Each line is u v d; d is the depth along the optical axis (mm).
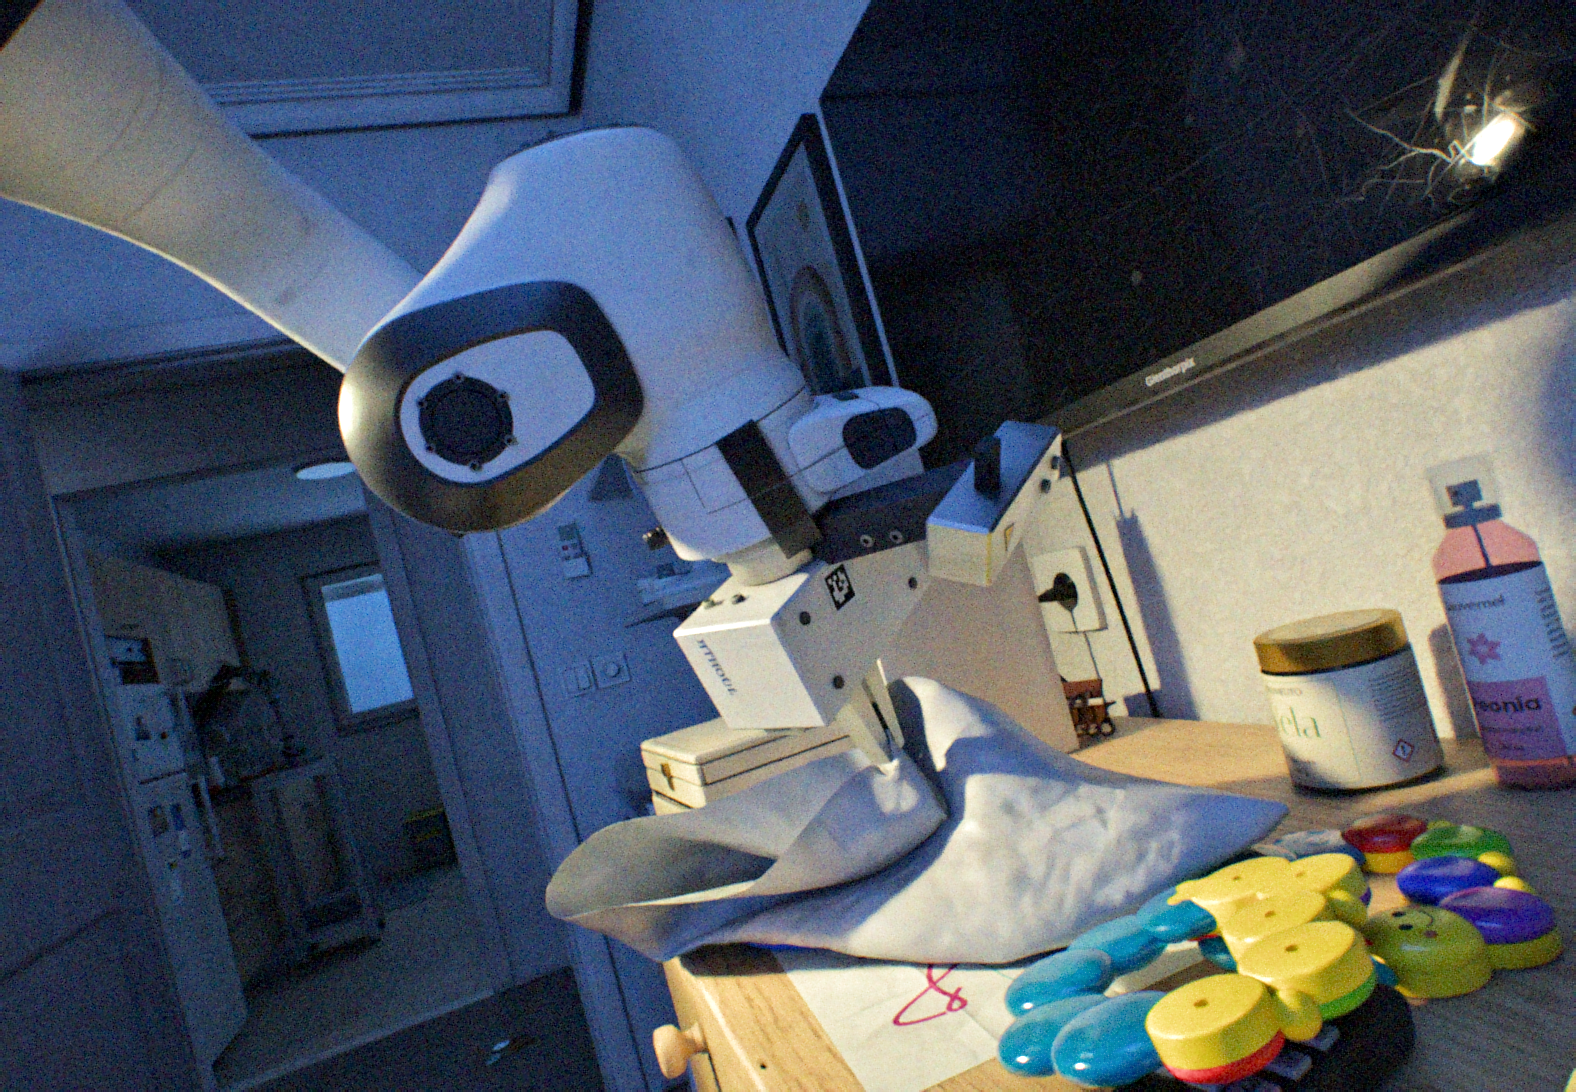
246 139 379
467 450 324
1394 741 463
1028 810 423
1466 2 364
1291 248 466
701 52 1452
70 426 2949
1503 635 413
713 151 1514
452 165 2285
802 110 1163
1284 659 488
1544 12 341
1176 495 712
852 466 384
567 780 2190
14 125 299
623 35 1848
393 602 3191
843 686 395
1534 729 411
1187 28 491
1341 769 473
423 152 2265
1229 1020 232
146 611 4375
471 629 3278
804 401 382
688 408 357
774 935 452
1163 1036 240
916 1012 371
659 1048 612
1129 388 604
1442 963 284
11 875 1441
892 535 366
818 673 382
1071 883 389
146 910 1859
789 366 383
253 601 5923
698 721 2312
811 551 401
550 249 331
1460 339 483
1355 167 424
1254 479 637
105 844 1765
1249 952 266
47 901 1521
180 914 3127
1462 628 428
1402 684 466
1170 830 394
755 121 1316
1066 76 586
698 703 2318
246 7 1828
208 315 2061
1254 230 484
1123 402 613
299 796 5248
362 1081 2695
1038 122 622
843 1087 330
